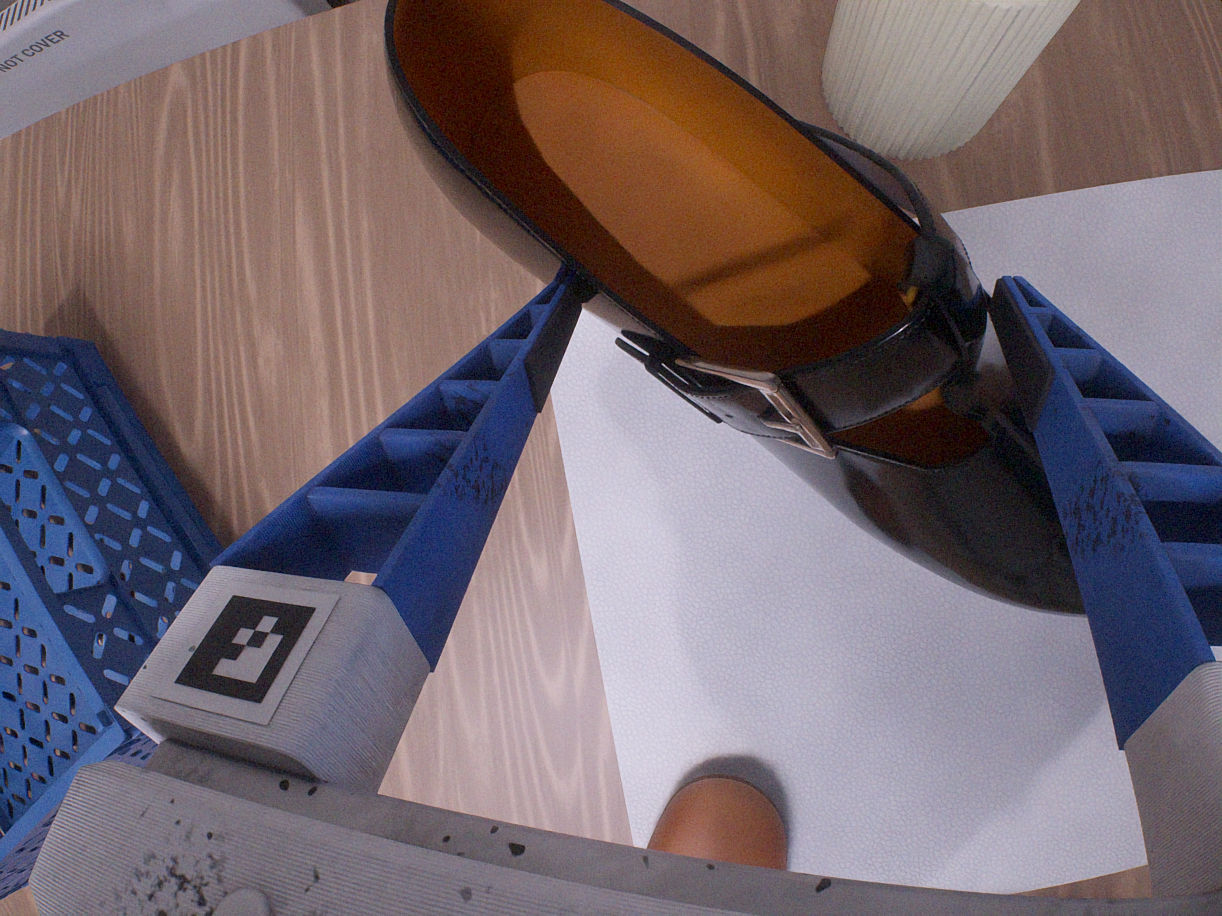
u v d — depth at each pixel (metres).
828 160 0.139
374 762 0.080
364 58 0.368
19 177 0.419
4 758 0.423
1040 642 0.307
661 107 0.169
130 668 0.285
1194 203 0.288
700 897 0.056
